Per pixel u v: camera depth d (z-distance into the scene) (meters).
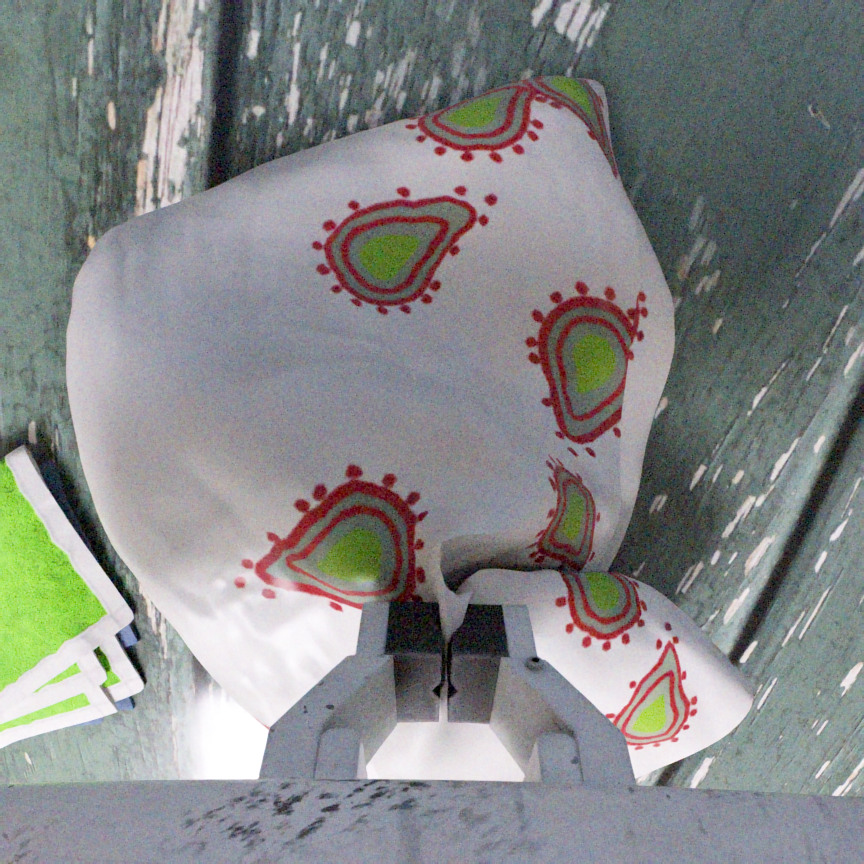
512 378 0.090
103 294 0.056
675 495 0.137
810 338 0.095
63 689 0.169
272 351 0.066
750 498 0.134
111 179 0.070
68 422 0.115
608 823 0.052
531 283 0.075
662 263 0.088
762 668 0.179
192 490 0.074
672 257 0.087
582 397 0.093
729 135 0.062
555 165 0.058
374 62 0.057
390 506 0.077
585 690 0.115
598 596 0.098
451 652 0.079
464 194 0.062
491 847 0.051
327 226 0.065
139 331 0.060
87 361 0.060
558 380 0.091
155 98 0.058
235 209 0.060
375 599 0.090
